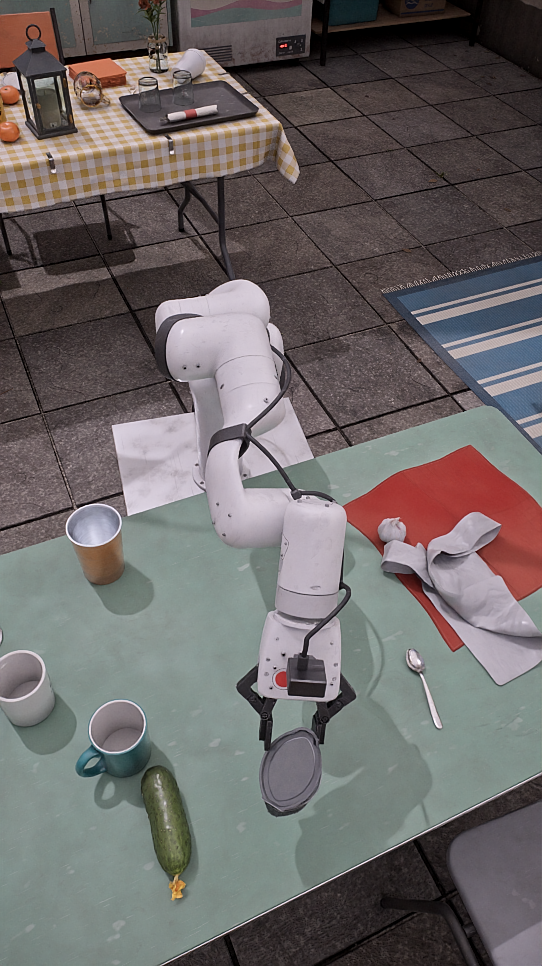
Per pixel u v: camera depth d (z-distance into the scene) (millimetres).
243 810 1024
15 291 3092
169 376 1018
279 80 4759
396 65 5011
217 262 3304
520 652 1200
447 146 4181
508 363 2874
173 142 2424
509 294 3193
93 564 1213
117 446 1659
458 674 1175
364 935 1562
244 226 3523
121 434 1685
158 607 1239
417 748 1092
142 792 1009
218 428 1449
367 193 3780
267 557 1316
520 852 1257
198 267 3261
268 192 3751
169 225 3495
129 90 2674
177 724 1104
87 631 1204
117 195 3672
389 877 1639
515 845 1264
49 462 2445
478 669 1182
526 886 1222
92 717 1011
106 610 1232
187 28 4452
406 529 1369
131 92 2660
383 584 1286
